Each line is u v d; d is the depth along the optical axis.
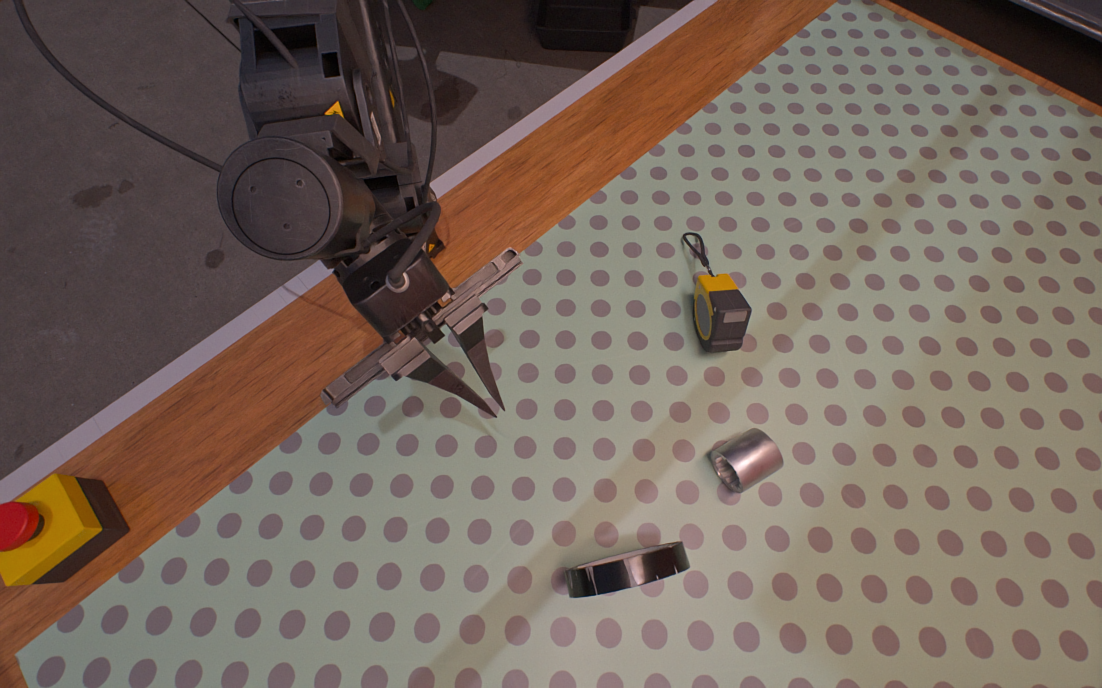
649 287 0.579
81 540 0.434
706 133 0.678
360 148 0.293
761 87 0.714
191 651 0.432
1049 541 0.462
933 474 0.488
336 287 0.585
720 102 0.702
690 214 0.622
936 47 0.746
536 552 0.462
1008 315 0.559
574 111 0.700
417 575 0.455
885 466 0.492
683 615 0.440
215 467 0.499
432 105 0.410
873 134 0.674
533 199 0.636
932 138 0.670
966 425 0.508
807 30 0.764
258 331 0.562
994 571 0.452
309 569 0.458
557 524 0.472
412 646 0.432
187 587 0.453
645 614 0.440
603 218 0.620
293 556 0.463
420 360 0.322
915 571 0.453
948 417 0.512
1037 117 0.685
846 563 0.456
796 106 0.697
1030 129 0.675
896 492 0.481
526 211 0.629
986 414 0.512
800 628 0.435
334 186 0.246
